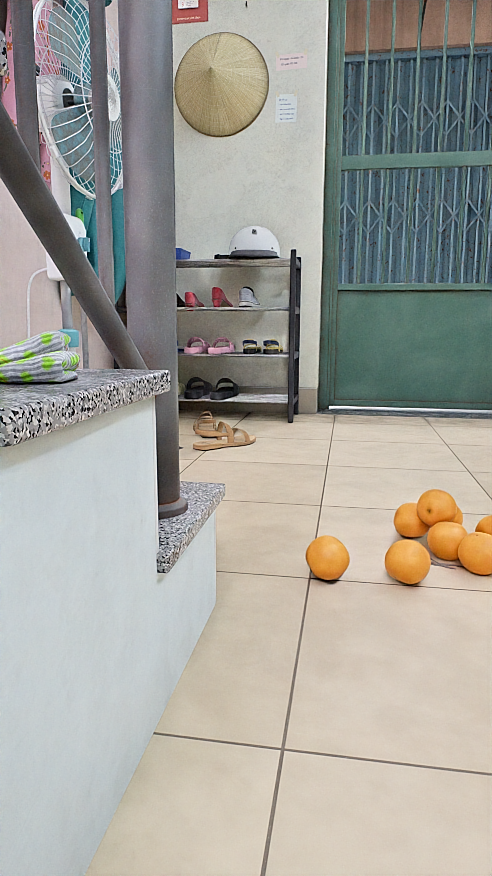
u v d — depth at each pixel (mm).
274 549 1075
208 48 2450
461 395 2810
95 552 433
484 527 1038
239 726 597
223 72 2394
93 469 425
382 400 2878
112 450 458
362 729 593
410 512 1108
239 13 2484
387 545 1097
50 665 371
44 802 368
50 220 423
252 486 1498
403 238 5013
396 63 4809
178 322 2779
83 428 406
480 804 499
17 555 328
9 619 322
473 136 4816
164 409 674
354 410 2867
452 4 4550
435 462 1772
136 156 619
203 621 790
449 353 2784
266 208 2614
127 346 577
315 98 2495
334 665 707
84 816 429
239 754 558
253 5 2469
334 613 835
